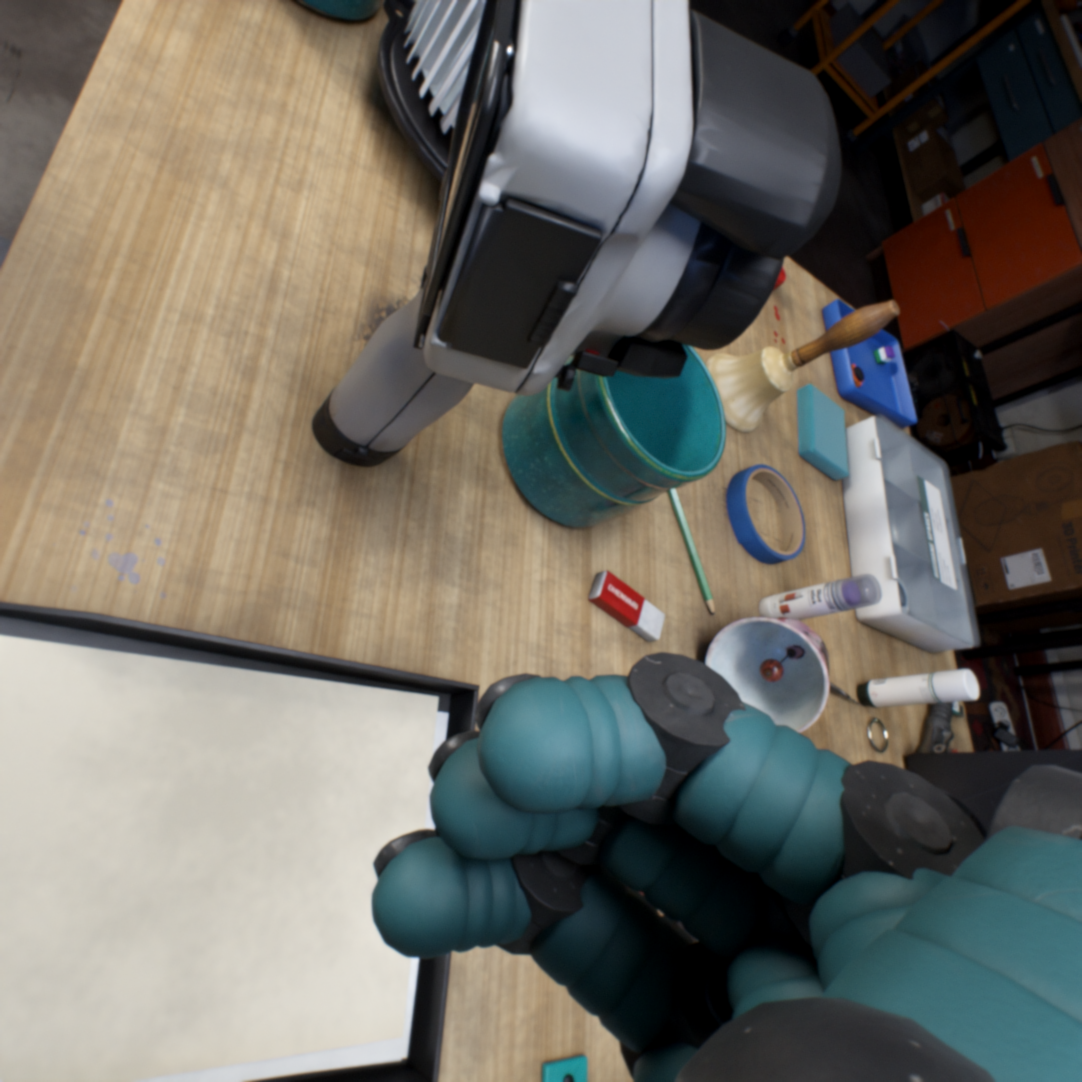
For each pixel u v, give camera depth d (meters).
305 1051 0.269
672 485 0.388
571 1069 0.344
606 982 0.071
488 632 0.396
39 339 0.299
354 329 0.402
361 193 0.436
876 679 0.645
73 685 0.258
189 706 0.279
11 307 0.296
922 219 2.898
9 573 0.269
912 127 3.464
